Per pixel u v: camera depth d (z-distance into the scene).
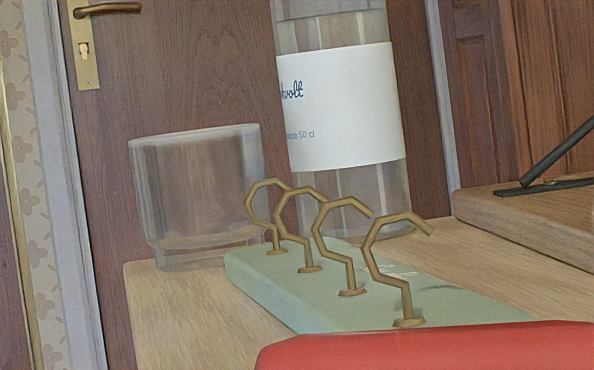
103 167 3.051
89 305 3.032
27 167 3.002
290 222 3.106
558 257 0.656
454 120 2.450
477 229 0.824
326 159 0.820
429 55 3.126
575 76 2.112
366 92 0.818
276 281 0.603
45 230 3.013
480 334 0.345
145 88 3.055
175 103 3.064
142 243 3.069
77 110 3.039
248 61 3.079
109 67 3.043
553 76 2.106
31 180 3.004
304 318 0.530
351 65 0.815
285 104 0.837
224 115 3.078
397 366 0.338
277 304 0.587
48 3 2.992
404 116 3.126
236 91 3.079
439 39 3.098
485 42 2.188
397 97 0.839
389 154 0.826
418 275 0.568
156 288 0.748
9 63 2.988
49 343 3.024
